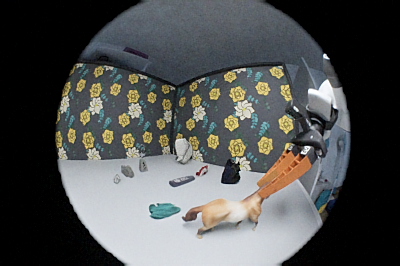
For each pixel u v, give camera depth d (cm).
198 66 184.0
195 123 93.9
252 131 63.0
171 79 189.8
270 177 17.0
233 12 33.7
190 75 224.4
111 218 9.4
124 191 25.3
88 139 34.2
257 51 103.9
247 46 99.8
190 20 56.3
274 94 51.4
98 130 43.4
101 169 32.5
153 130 93.9
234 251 8.3
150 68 138.7
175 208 24.2
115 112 56.7
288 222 10.6
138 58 78.6
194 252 8.9
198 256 7.7
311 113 9.8
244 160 65.9
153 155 94.7
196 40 102.6
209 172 62.8
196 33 85.6
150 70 140.1
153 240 9.9
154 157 89.2
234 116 71.2
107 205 13.0
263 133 58.1
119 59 62.3
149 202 24.8
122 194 22.9
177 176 52.5
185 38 96.1
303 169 8.7
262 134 58.5
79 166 18.1
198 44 113.0
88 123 33.4
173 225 17.1
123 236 6.4
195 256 7.6
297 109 11.2
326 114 5.3
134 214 16.3
